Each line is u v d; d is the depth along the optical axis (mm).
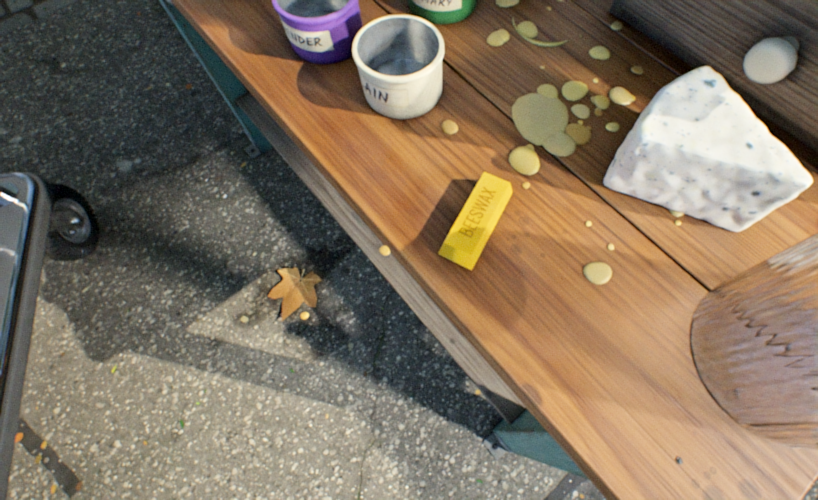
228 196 1223
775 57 282
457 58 386
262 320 1078
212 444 963
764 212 286
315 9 400
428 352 1047
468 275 302
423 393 1008
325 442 965
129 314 1083
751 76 301
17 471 940
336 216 951
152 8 1536
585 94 368
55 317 1080
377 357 1042
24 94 1373
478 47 391
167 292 1107
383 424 981
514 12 410
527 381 273
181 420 981
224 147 1292
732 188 280
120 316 1081
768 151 262
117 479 935
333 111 361
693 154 266
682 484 250
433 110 362
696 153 265
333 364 1035
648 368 276
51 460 948
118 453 955
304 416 987
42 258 867
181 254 1150
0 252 836
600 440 259
